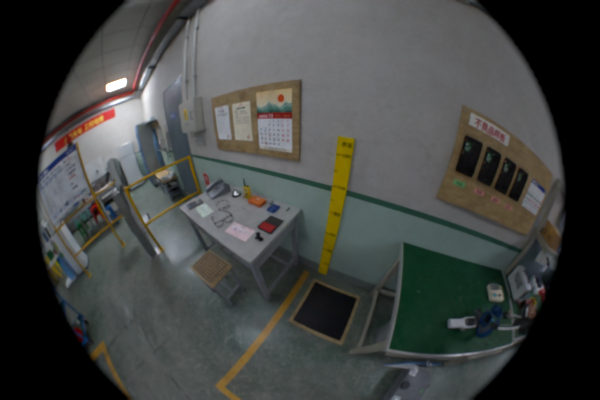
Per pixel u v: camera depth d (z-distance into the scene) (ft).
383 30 1.169
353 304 3.744
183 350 2.010
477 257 1.820
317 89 2.240
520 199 0.804
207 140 4.491
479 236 1.699
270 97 2.667
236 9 1.631
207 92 3.440
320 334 3.051
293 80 2.286
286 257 5.333
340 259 4.029
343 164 2.674
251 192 4.401
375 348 1.566
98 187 5.745
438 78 1.188
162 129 6.668
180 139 5.666
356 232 3.317
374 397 1.222
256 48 2.196
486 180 1.306
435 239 2.353
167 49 3.232
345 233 3.492
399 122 1.887
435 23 0.607
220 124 3.737
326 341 2.880
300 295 4.105
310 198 3.507
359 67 1.729
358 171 2.646
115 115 6.102
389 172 2.356
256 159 3.757
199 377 1.480
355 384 1.704
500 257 1.357
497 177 1.136
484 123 1.002
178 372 1.334
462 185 1.647
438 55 0.965
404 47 1.194
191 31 2.347
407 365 1.125
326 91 2.192
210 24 2.055
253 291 4.128
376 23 1.135
